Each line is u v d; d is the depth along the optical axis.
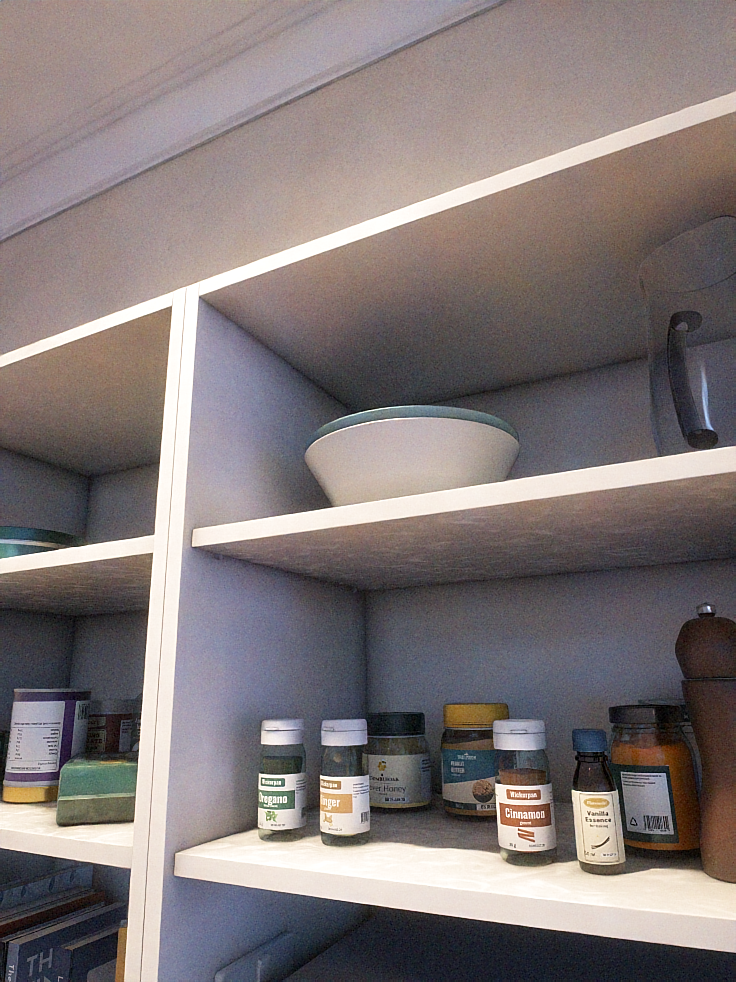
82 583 0.821
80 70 1.336
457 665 0.850
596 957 0.577
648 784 0.503
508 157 1.034
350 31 1.226
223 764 0.617
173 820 0.550
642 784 0.505
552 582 0.821
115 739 0.930
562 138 0.998
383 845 0.559
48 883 0.928
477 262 0.642
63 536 0.937
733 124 0.483
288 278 0.661
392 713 0.760
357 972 0.559
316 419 0.882
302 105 1.291
